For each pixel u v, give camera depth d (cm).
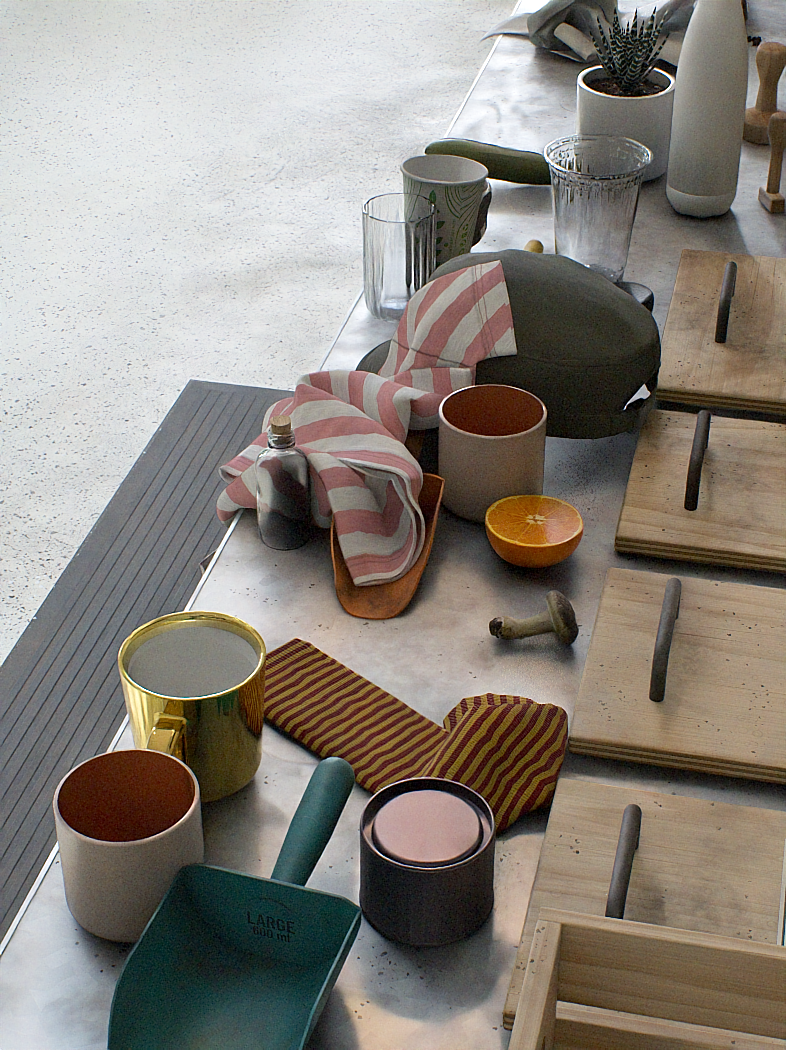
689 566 135.1
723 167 182.2
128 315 364.2
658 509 138.0
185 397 337.0
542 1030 83.9
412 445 141.8
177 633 114.7
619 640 124.5
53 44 495.0
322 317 363.7
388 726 118.6
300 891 99.5
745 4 235.1
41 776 250.5
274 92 465.7
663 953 87.4
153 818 108.5
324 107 457.2
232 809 113.4
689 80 178.3
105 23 509.2
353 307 169.3
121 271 380.6
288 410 148.3
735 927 102.7
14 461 318.8
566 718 117.4
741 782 115.6
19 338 356.2
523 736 113.6
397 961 103.1
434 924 103.0
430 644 127.3
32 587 287.8
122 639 275.9
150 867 100.4
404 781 106.7
